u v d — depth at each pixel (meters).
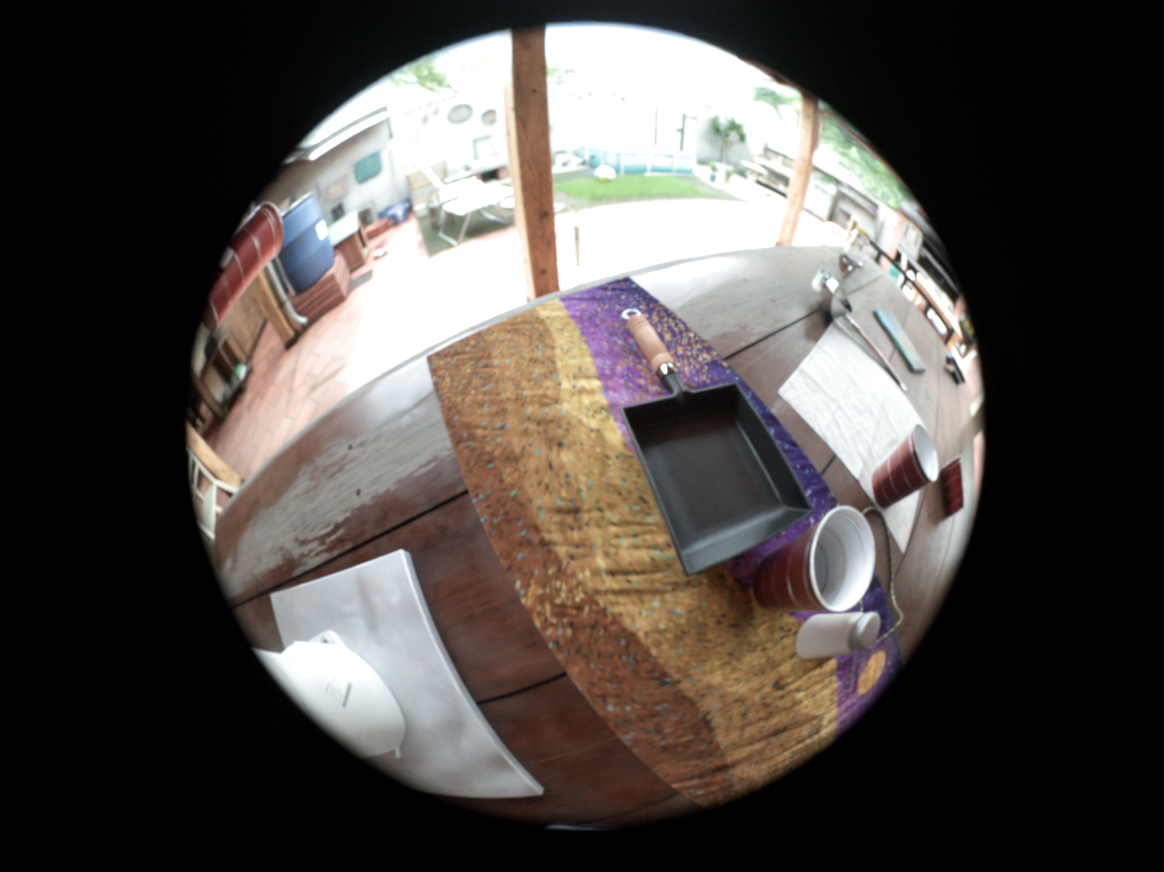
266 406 1.440
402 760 0.110
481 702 0.207
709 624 0.246
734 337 0.451
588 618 0.258
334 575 0.243
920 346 0.527
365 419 0.380
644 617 0.257
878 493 0.283
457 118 2.560
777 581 0.210
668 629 0.247
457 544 0.296
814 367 0.424
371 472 0.336
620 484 0.330
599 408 0.380
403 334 1.665
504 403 0.386
